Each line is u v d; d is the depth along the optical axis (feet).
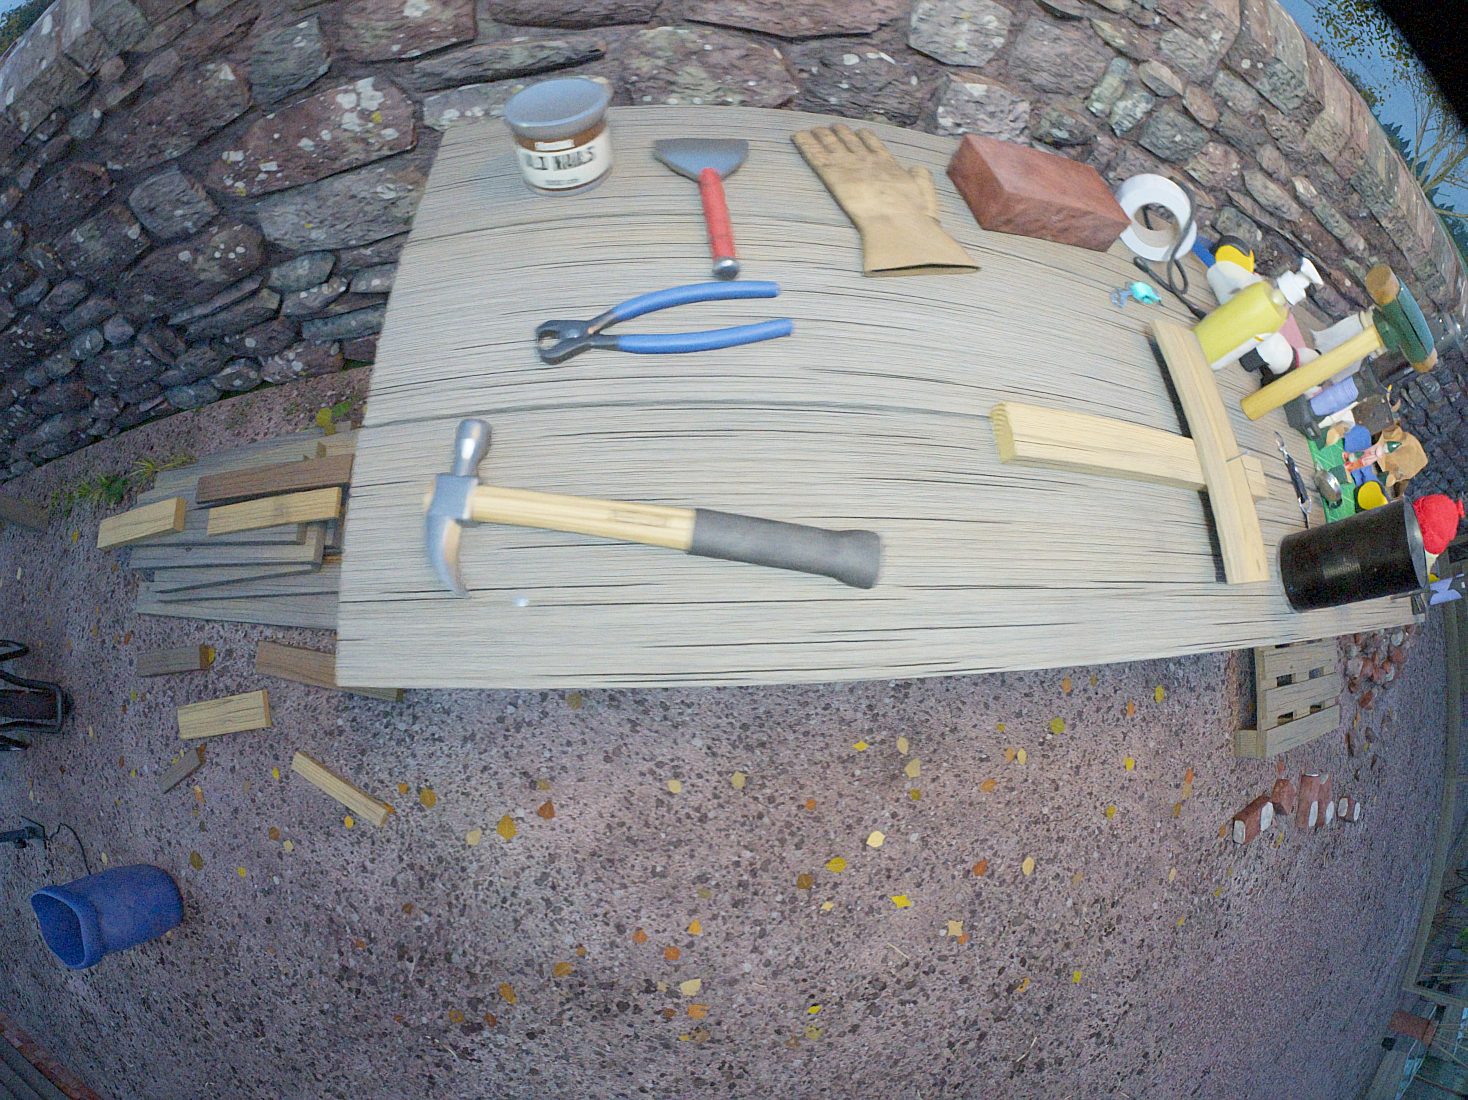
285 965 3.634
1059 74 1.445
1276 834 3.490
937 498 1.250
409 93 1.949
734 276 1.316
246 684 3.989
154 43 0.908
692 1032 3.555
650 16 1.618
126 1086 3.249
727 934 3.673
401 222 2.865
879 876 3.703
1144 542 1.226
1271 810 3.315
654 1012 3.575
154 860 3.758
